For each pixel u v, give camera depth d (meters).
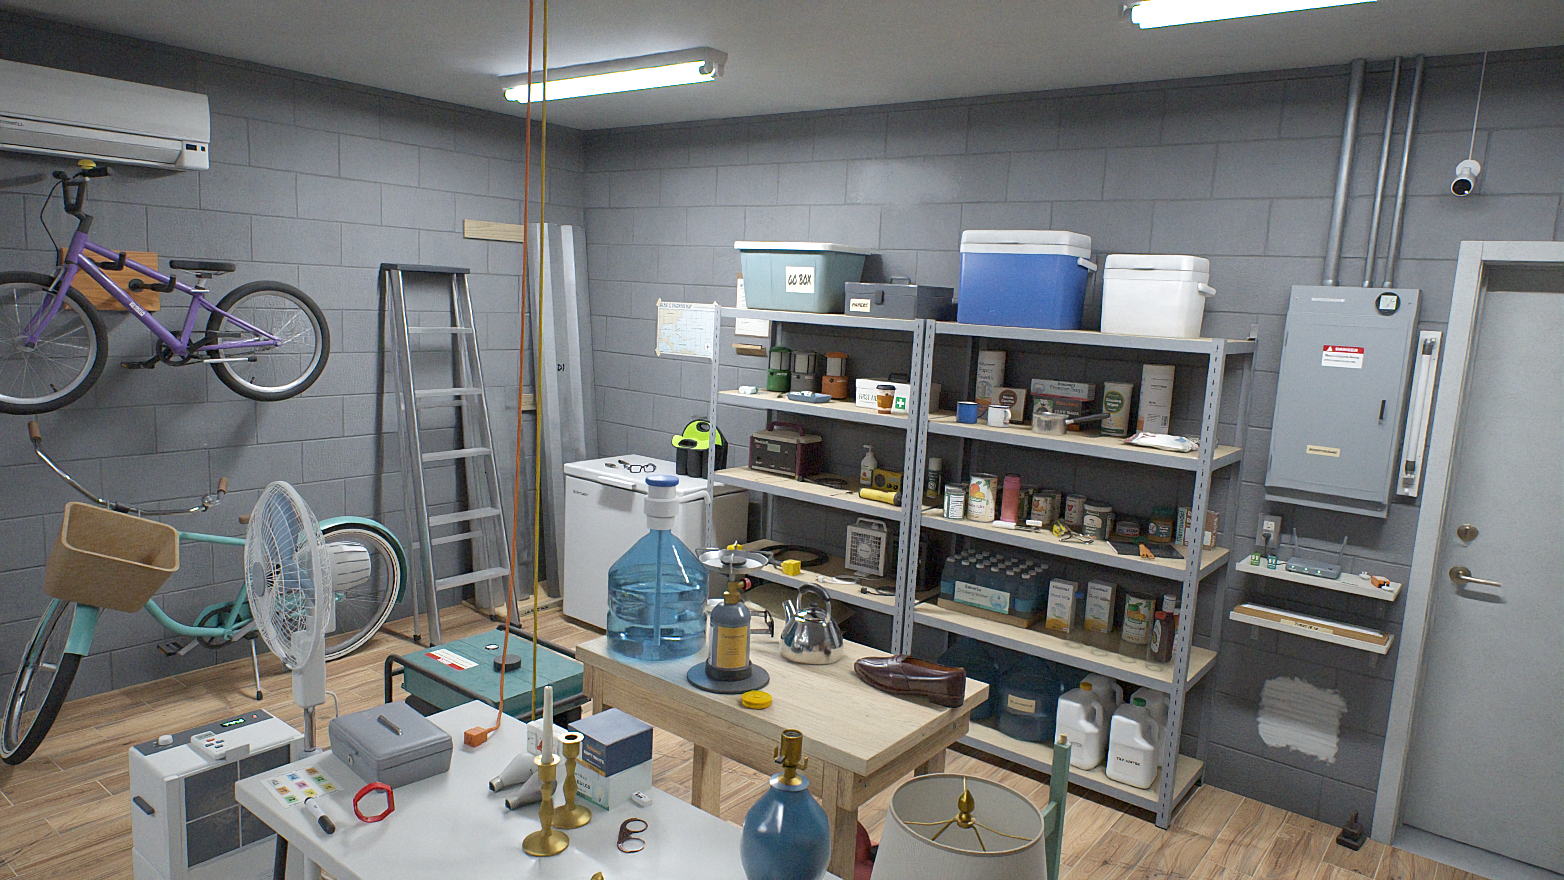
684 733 2.324
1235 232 3.561
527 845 1.828
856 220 4.557
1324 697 3.510
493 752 2.199
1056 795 2.260
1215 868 3.219
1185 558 3.481
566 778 1.928
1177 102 3.646
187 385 4.180
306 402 4.590
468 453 4.915
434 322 5.056
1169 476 3.780
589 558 5.044
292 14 3.379
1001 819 1.470
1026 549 4.172
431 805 1.967
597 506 4.971
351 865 1.756
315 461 4.661
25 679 3.713
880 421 4.025
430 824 1.899
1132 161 3.764
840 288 4.349
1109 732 3.817
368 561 2.372
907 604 4.016
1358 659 3.434
